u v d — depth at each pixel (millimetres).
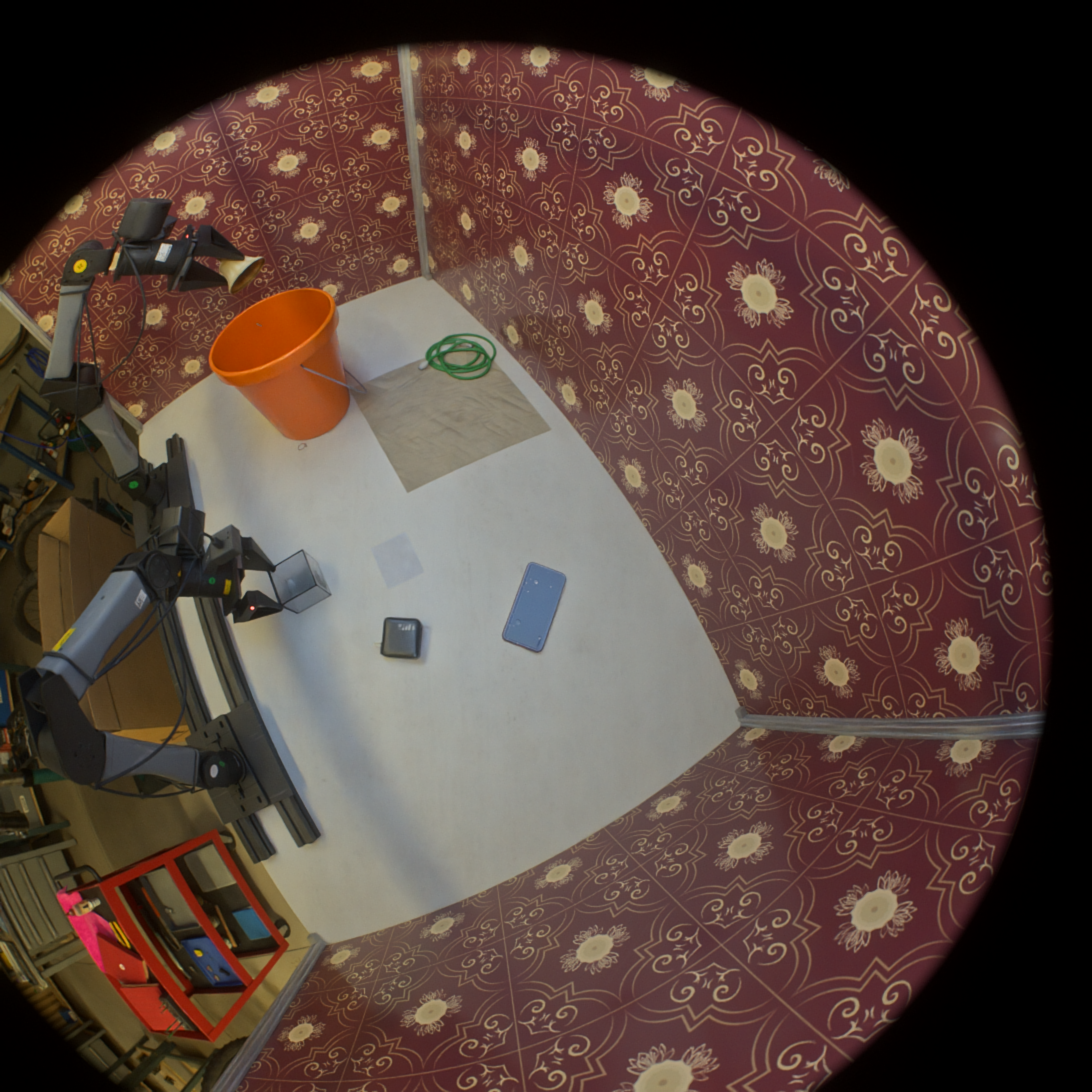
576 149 230
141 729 805
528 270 535
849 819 250
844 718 387
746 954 202
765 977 162
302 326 622
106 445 461
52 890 906
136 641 931
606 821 635
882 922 112
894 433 180
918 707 244
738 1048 109
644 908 362
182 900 921
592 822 636
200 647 690
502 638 687
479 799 646
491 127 266
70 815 1361
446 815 641
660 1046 155
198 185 278
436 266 800
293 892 608
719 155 114
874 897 142
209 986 847
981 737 130
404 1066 223
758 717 606
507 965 373
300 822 598
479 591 706
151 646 1000
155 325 557
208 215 373
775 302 220
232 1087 156
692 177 166
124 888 894
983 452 83
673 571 709
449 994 348
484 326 822
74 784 1401
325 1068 224
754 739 575
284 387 564
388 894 612
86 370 329
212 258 493
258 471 755
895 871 142
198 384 817
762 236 169
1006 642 101
